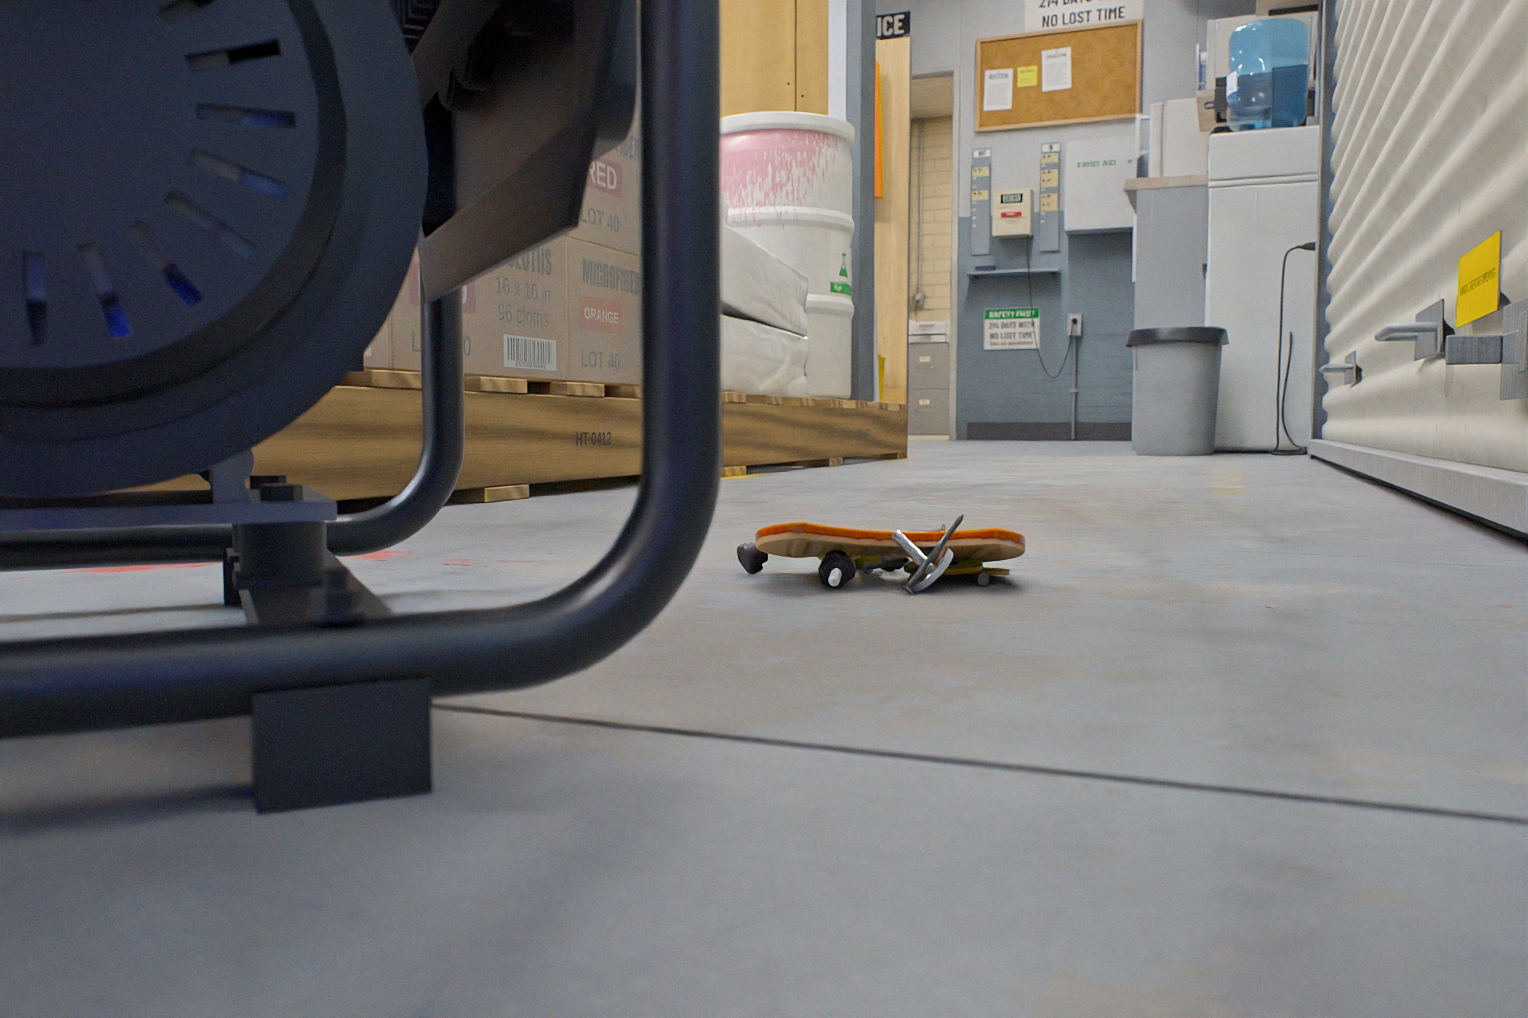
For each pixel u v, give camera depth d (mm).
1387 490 1596
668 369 310
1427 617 546
